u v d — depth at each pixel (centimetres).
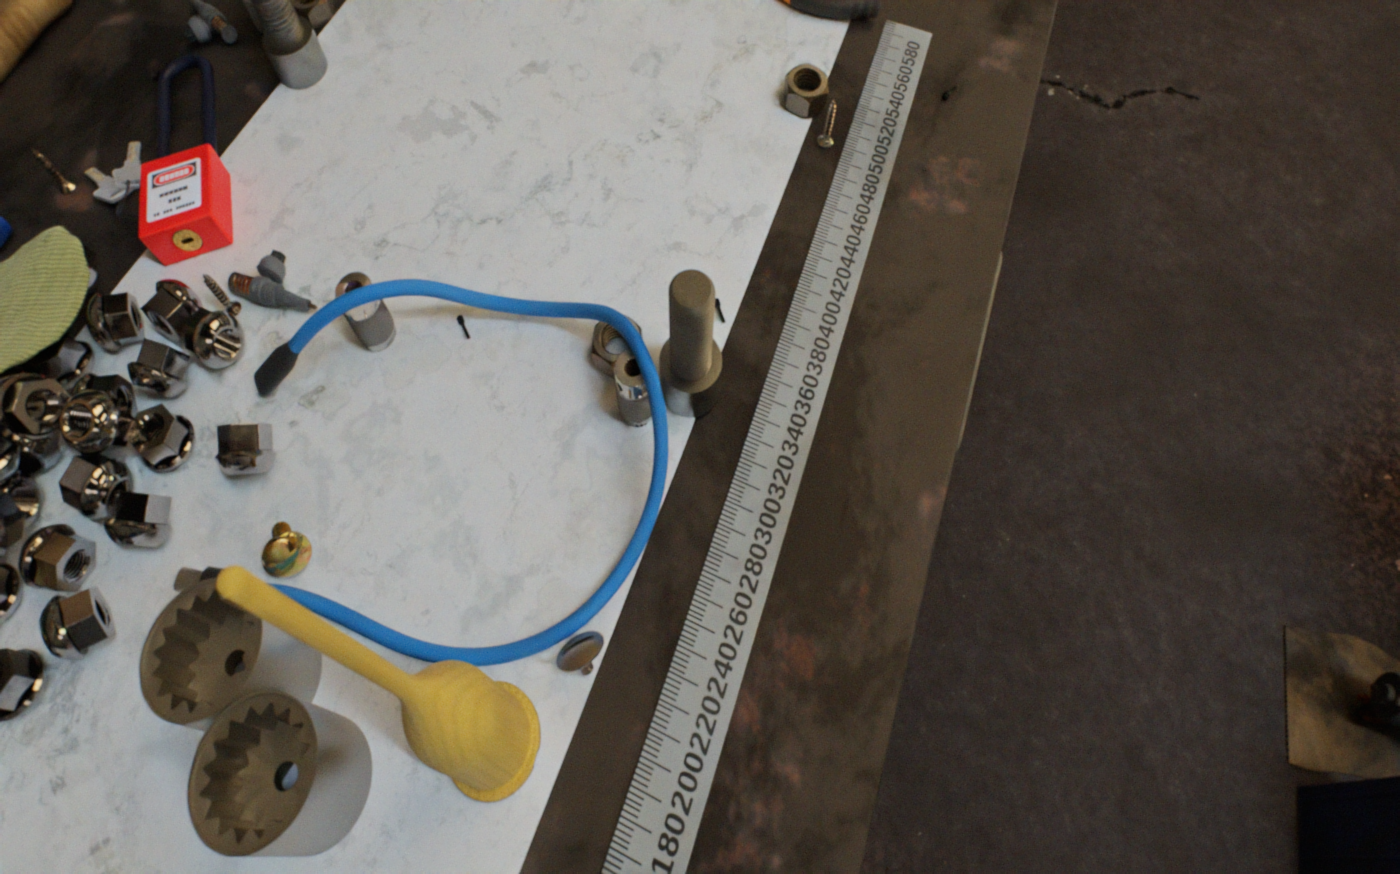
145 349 32.2
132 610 29.9
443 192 38.7
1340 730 111.9
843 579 30.2
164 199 36.1
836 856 26.1
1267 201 154.1
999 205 38.0
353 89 41.9
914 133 40.1
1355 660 116.0
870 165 39.1
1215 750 111.4
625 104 41.1
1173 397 135.8
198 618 26.4
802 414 33.1
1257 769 110.3
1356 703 113.4
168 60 43.3
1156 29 175.8
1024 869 105.5
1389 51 171.6
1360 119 163.1
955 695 115.2
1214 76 169.2
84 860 26.3
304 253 37.2
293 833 22.9
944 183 38.6
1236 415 134.1
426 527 31.2
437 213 38.1
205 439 33.0
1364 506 126.7
